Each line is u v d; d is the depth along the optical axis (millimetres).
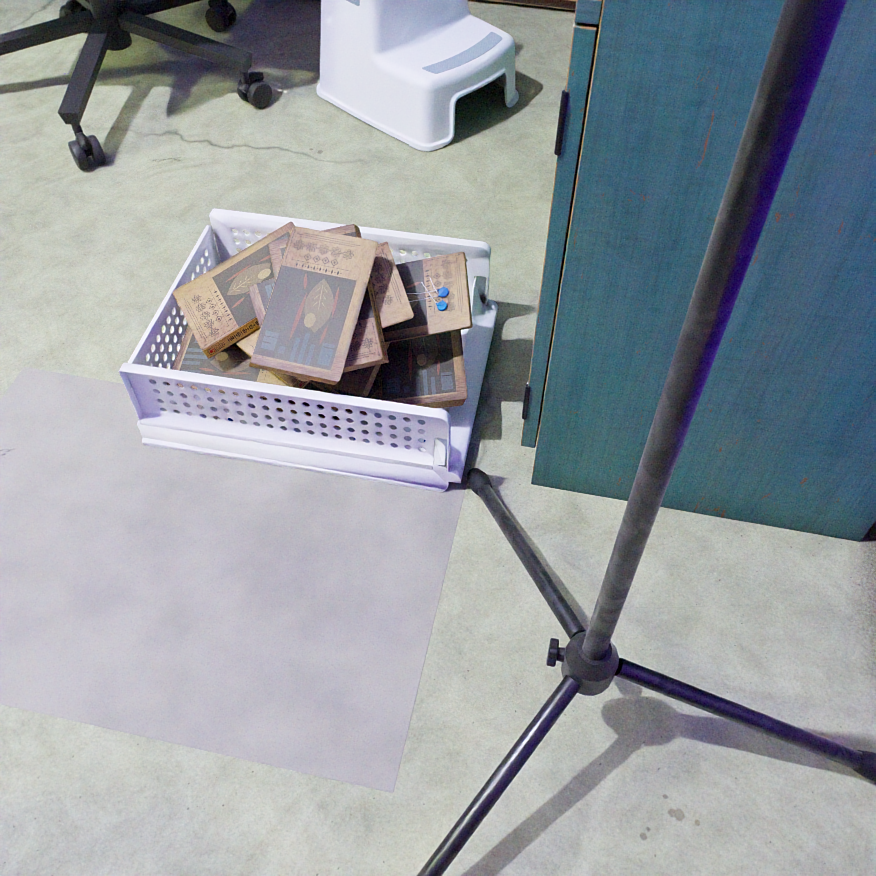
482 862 803
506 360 1210
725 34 607
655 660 929
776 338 810
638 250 766
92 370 1196
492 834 818
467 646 939
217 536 1026
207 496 1062
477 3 1892
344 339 968
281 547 1016
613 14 613
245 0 1898
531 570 892
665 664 926
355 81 1552
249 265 1076
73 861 802
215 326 1047
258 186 1466
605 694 905
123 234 1384
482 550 1015
